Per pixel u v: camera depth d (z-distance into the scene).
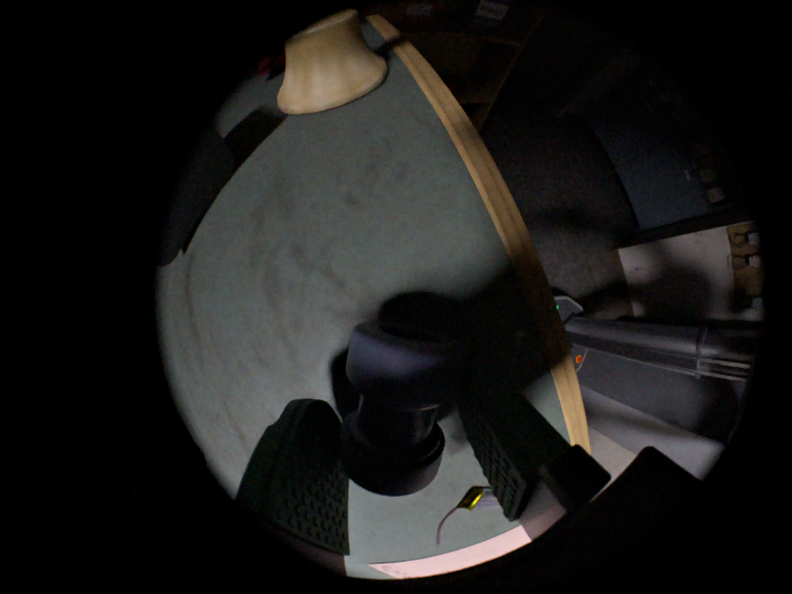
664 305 1.065
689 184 0.801
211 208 0.051
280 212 0.066
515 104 1.244
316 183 0.071
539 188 1.242
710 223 0.619
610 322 0.697
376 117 0.078
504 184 0.095
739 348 0.170
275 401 0.062
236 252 0.059
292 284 0.068
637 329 0.555
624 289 1.390
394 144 0.080
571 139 1.394
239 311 0.059
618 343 0.625
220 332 0.054
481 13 0.254
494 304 0.091
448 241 0.086
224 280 0.056
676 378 0.567
